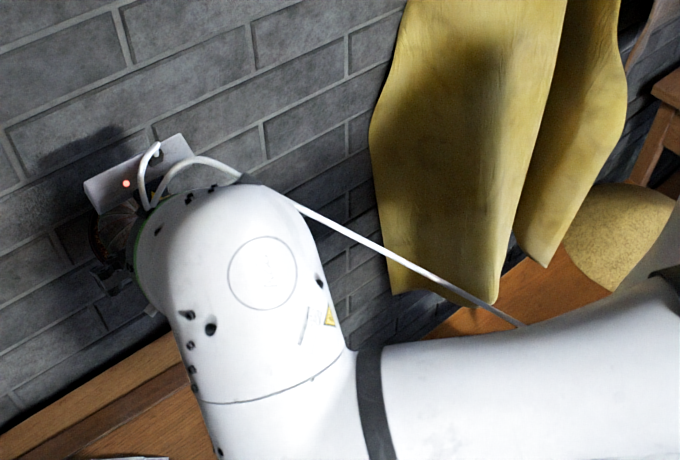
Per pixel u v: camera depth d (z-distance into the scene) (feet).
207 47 2.314
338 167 3.288
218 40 2.328
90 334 2.808
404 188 3.697
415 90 3.200
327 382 1.284
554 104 3.766
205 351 1.233
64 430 2.660
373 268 4.208
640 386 1.142
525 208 4.401
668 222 2.011
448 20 2.842
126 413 2.696
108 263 2.041
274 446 1.245
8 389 2.665
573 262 5.353
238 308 1.201
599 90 3.243
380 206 3.743
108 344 2.927
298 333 1.246
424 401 1.231
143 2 2.044
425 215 3.821
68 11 1.894
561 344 1.234
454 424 1.209
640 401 1.142
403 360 1.308
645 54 5.141
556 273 5.278
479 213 3.573
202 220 1.201
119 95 2.190
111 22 2.010
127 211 2.159
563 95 3.658
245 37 2.401
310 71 2.741
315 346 1.269
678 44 5.537
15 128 2.005
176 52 2.258
